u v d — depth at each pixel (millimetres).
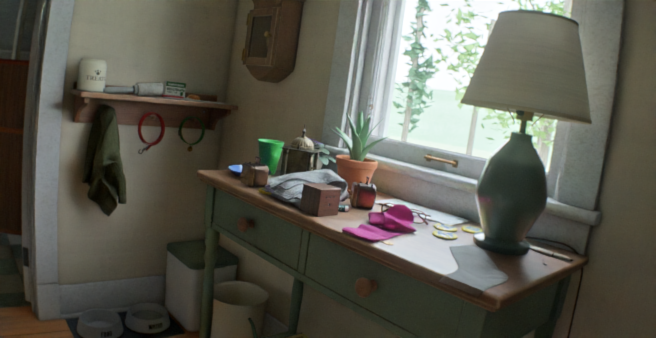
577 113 842
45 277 1780
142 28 1896
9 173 2207
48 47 1637
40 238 1745
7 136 2176
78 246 1880
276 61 1788
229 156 2199
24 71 2148
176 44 2014
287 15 1778
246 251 2089
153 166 2054
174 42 2005
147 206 2068
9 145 2186
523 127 963
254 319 1754
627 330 950
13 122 2174
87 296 1922
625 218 974
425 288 842
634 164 961
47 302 1792
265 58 1795
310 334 1768
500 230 953
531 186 916
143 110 1956
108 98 1685
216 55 2155
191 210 2223
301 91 1817
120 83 1882
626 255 968
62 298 1844
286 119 1884
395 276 894
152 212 2090
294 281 1709
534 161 928
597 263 1019
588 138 1027
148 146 1970
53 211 1768
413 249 908
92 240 1919
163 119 2026
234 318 1718
